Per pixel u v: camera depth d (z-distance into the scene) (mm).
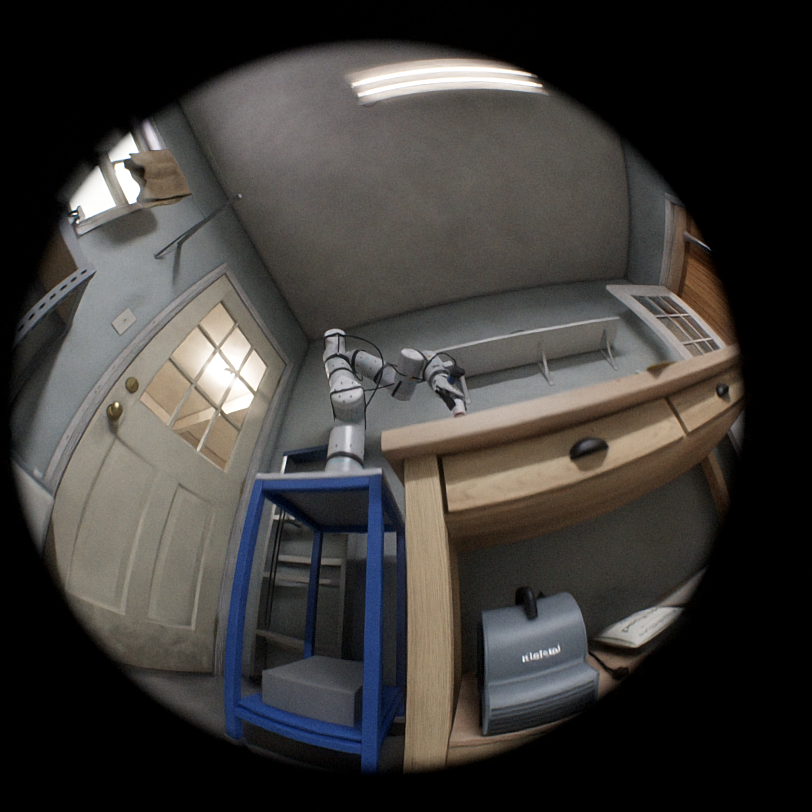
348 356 1168
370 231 1560
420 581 357
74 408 420
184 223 910
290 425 1620
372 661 292
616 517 631
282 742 202
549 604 324
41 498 140
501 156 1013
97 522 419
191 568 731
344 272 1809
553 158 899
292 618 809
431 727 159
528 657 236
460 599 662
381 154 1114
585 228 1259
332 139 1016
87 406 468
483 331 1593
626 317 1198
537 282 1735
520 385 1214
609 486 385
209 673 498
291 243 1607
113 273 551
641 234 969
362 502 690
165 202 596
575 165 873
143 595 466
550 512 462
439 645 271
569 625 248
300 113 825
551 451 427
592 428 413
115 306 589
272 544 1007
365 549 954
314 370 1950
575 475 376
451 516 439
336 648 611
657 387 339
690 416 283
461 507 430
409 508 454
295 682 299
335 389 893
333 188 1305
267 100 684
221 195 1181
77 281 246
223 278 1261
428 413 1311
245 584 433
